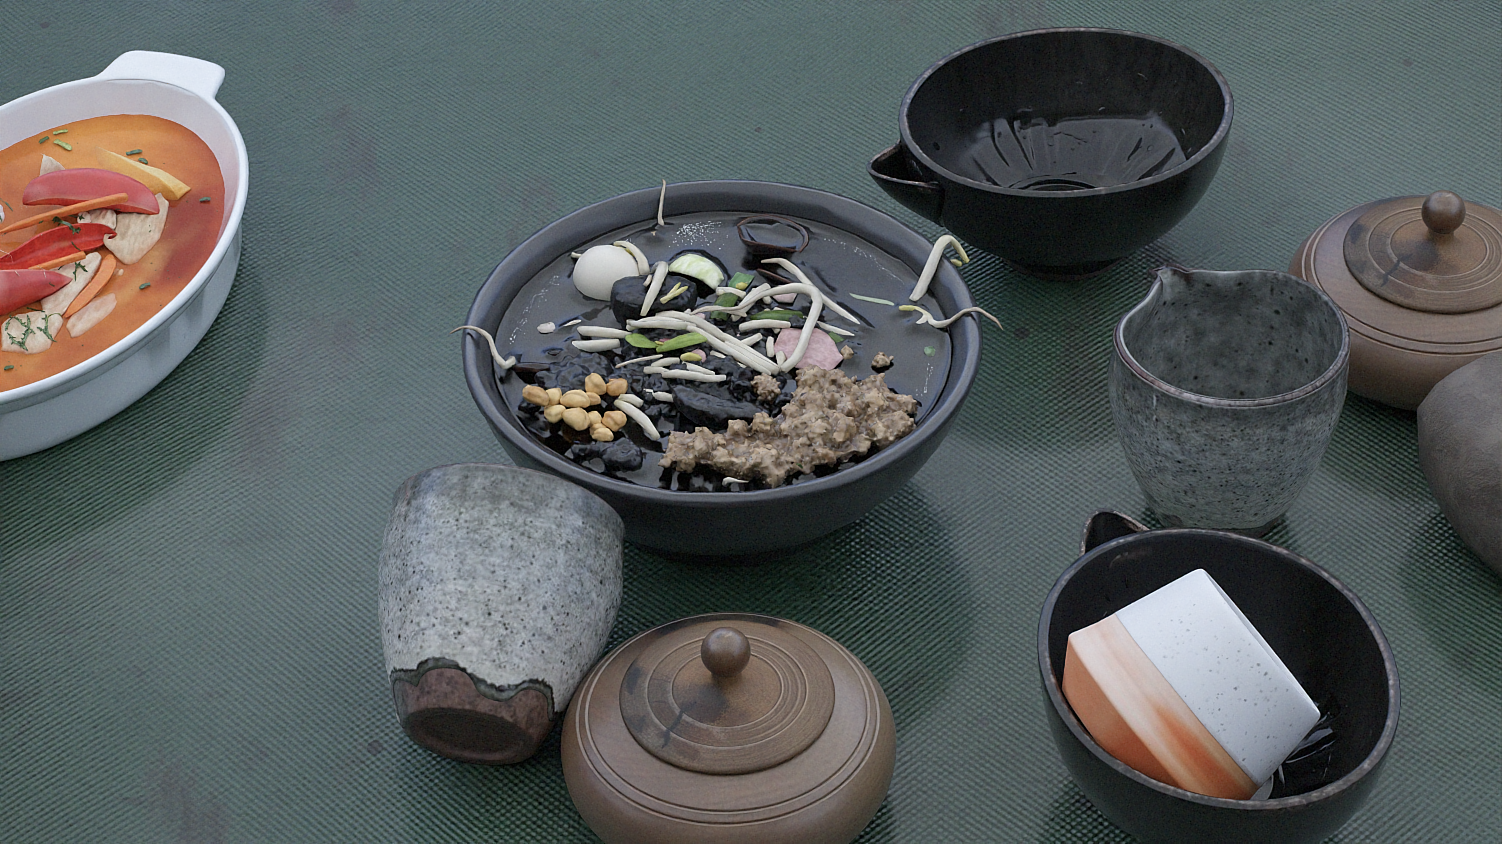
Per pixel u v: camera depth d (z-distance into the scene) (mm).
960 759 1349
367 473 1483
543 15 1731
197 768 1352
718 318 1444
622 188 1634
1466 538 1414
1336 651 1324
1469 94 1668
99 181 1568
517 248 1473
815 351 1427
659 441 1391
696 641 1327
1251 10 1722
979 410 1507
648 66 1702
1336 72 1686
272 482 1479
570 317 1453
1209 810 1233
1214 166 1540
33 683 1390
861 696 1315
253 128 1676
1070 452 1485
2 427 1476
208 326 1550
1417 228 1510
